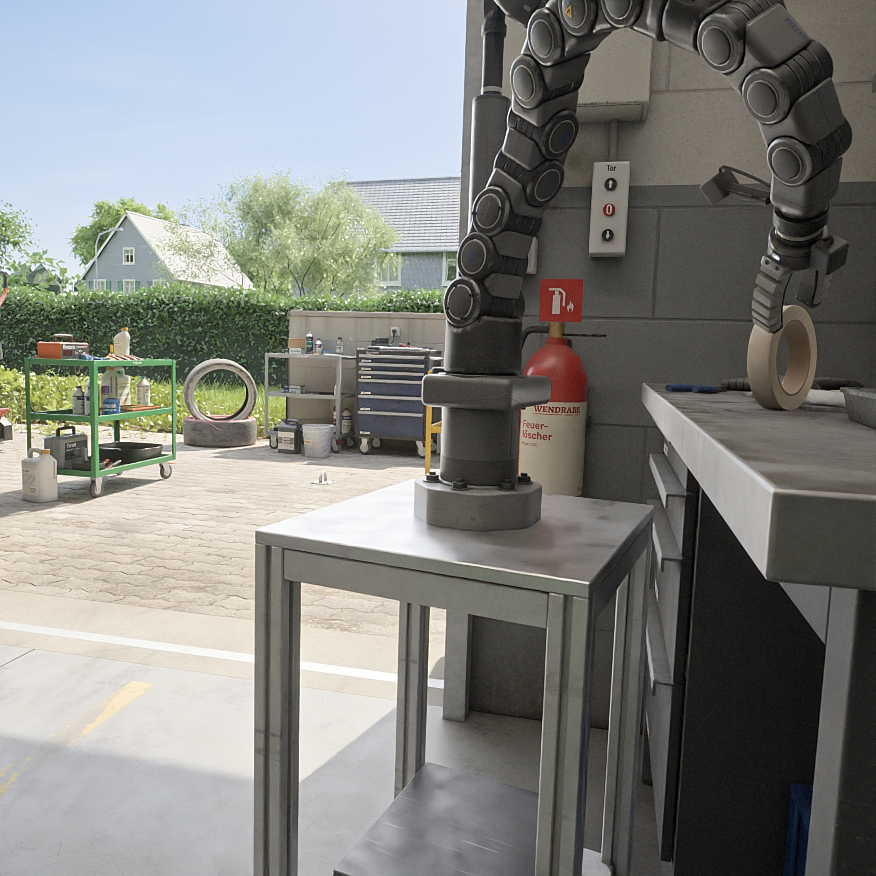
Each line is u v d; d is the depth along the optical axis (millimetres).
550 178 848
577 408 1612
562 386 1594
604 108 1573
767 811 1032
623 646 1070
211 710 1840
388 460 6096
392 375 6200
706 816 1052
